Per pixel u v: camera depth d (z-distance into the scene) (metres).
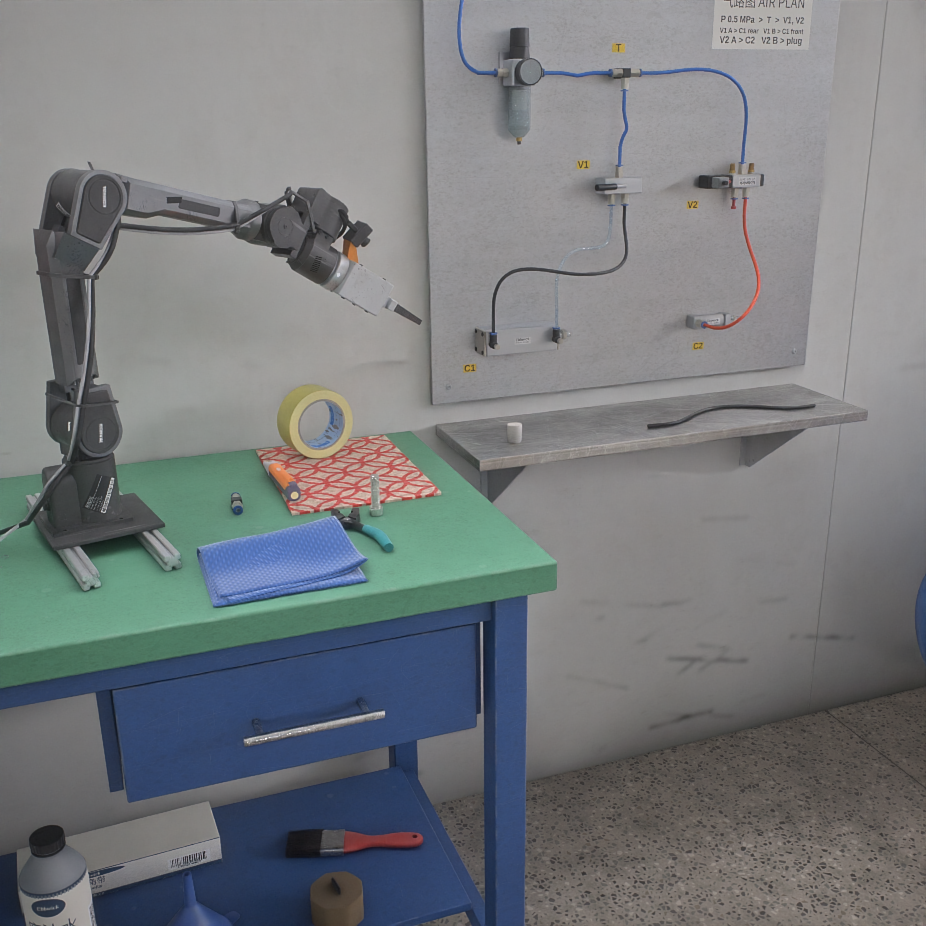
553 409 1.898
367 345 1.738
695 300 1.910
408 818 1.760
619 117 1.750
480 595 1.233
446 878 1.620
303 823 1.751
